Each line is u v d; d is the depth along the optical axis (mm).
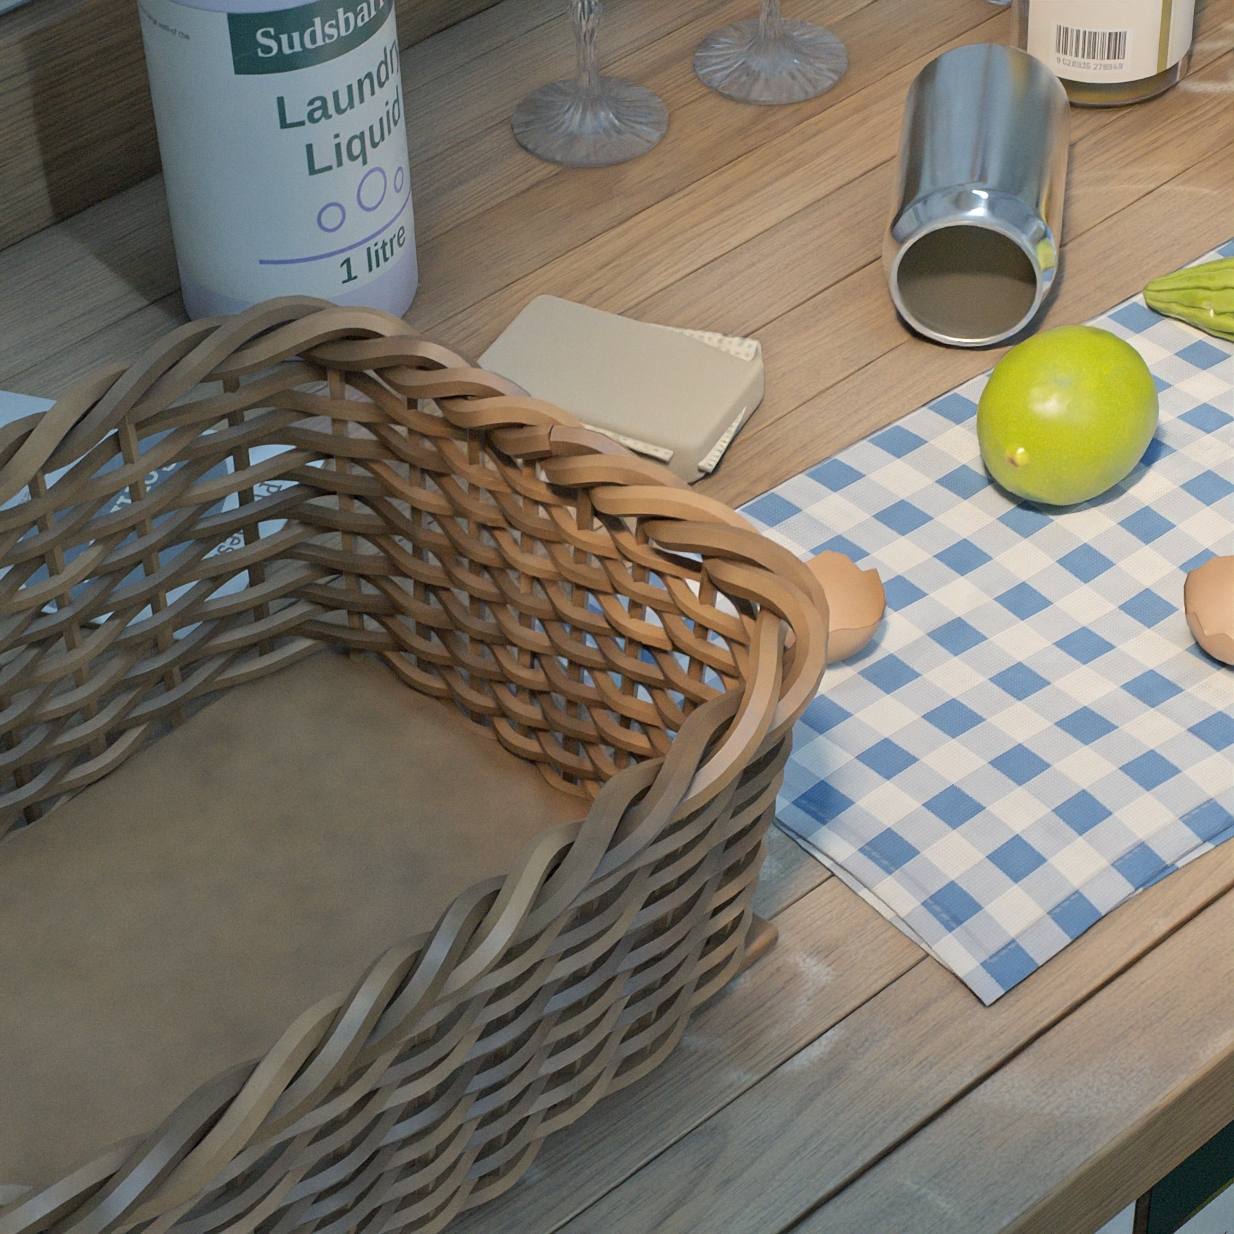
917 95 1297
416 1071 879
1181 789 1078
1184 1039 1004
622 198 1346
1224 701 1108
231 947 1037
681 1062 1005
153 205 1356
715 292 1296
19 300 1310
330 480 1092
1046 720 1106
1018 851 1060
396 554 1096
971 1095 991
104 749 1094
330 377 1074
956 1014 1015
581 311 1256
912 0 1449
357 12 1187
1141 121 1372
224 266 1246
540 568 1046
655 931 959
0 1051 1009
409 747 1101
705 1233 957
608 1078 986
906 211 1237
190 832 1075
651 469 997
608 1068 987
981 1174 969
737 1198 966
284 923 1043
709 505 984
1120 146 1359
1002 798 1079
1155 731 1099
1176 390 1234
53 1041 1011
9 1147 981
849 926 1044
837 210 1334
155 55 1204
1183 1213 1113
